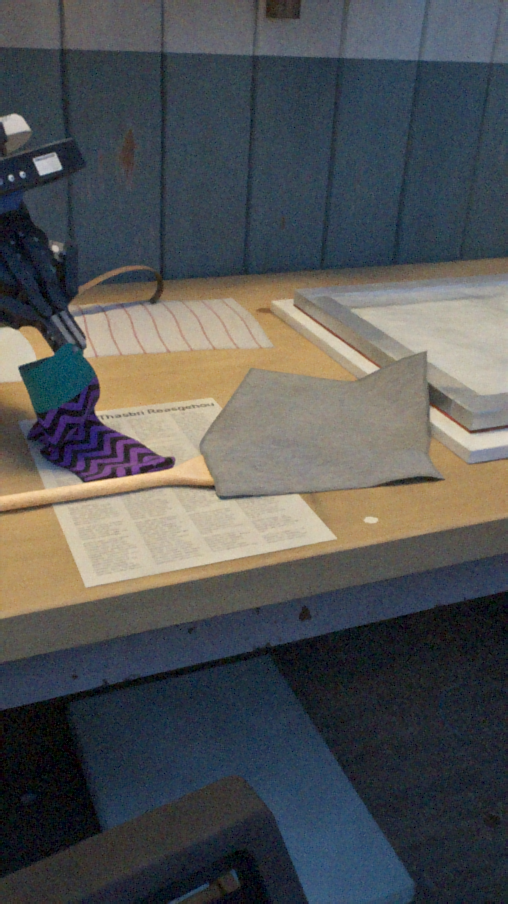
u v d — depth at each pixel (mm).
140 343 1098
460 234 1535
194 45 1221
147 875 452
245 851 493
